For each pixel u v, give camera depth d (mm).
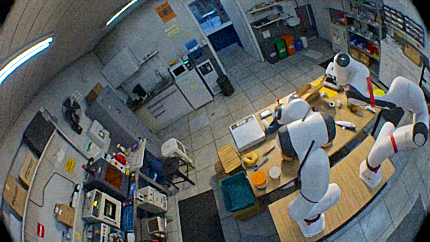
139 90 3648
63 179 1190
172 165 2248
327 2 2143
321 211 471
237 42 5253
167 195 2479
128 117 2670
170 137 3518
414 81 607
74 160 1509
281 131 484
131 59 2915
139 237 1844
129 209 1522
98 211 1220
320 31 3231
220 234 1677
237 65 4276
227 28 4906
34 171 674
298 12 2998
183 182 2526
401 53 729
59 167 1203
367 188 572
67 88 1750
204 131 3118
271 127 1256
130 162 2316
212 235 1706
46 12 314
